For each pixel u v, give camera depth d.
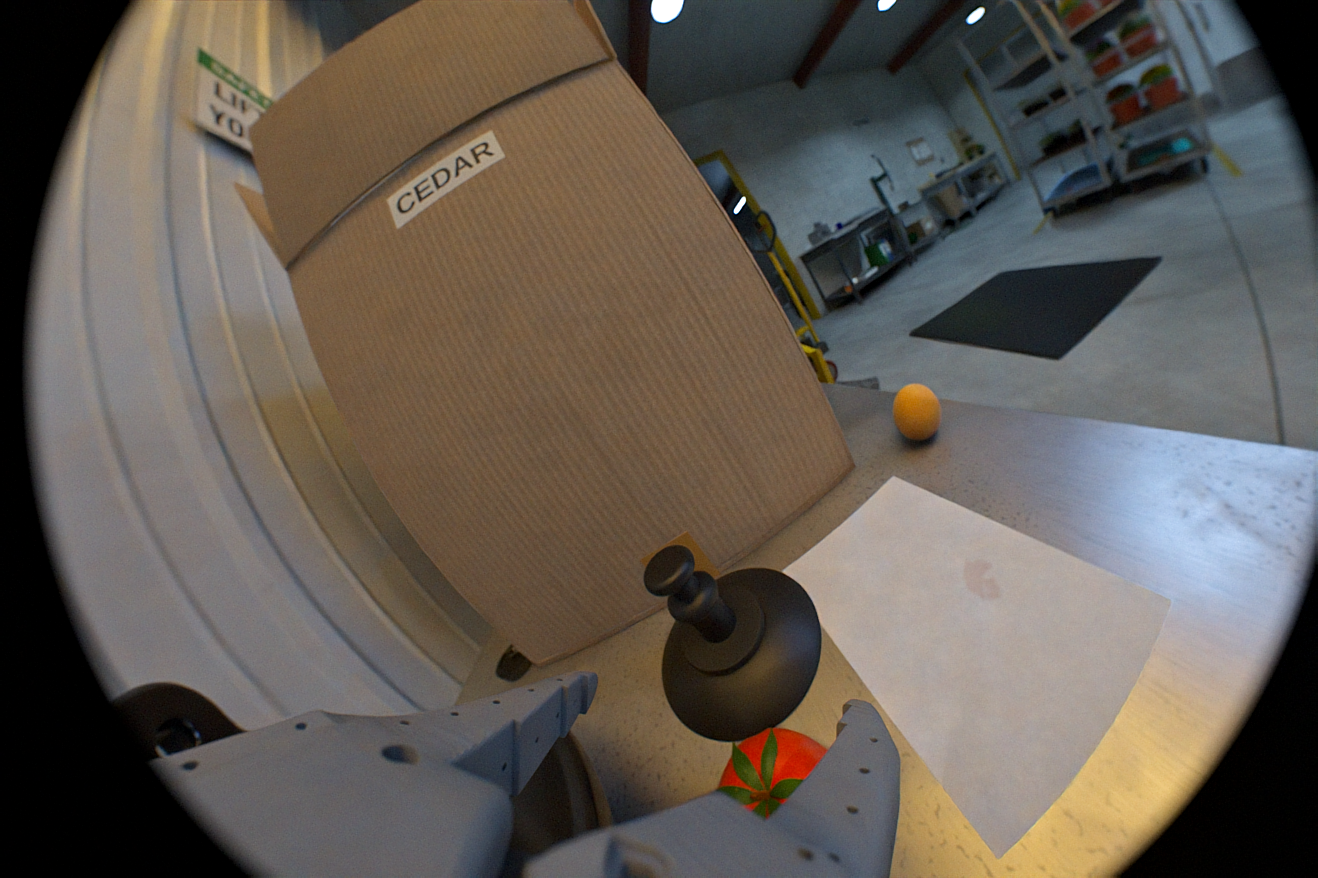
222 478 0.120
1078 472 0.093
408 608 0.260
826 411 0.231
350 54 0.119
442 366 0.175
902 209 3.416
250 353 0.195
